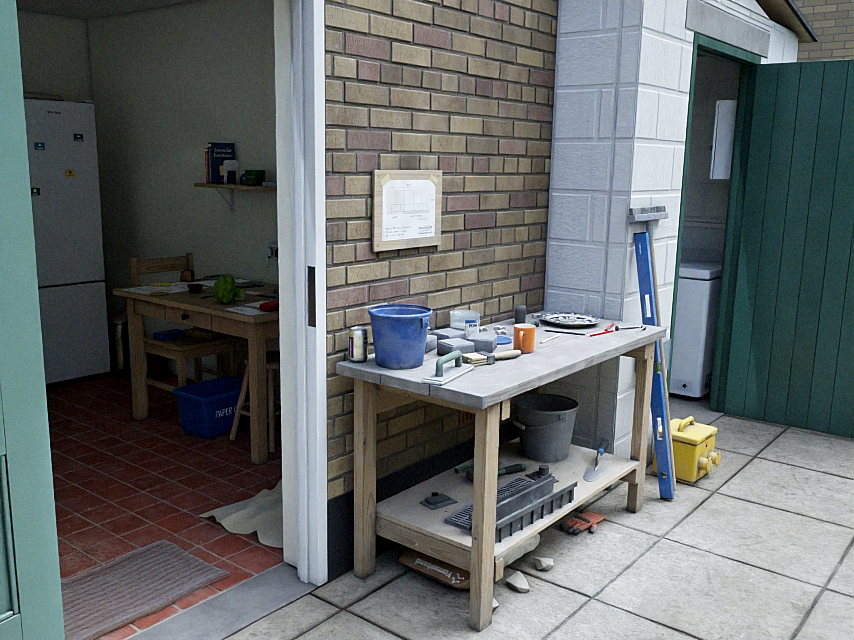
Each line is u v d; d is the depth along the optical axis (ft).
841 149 14.092
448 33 9.785
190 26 16.200
